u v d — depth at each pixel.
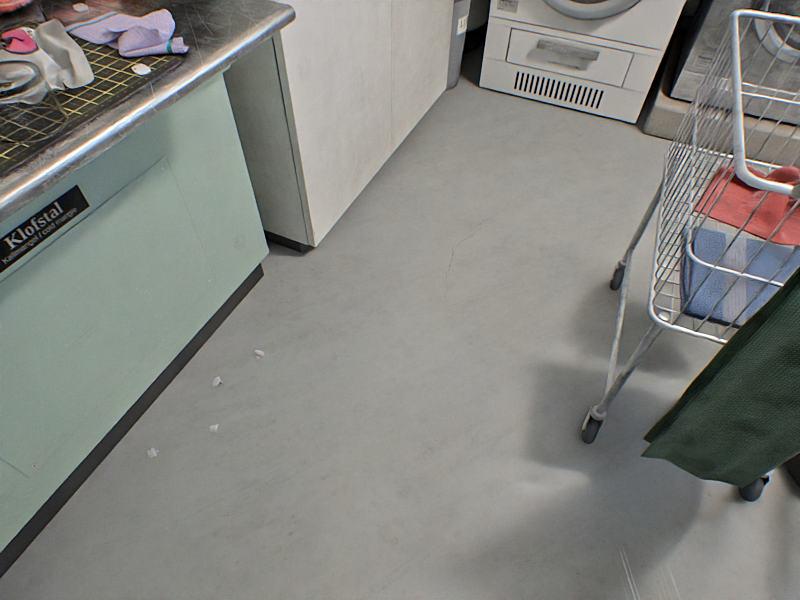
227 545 1.145
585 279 1.679
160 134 1.046
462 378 1.432
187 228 1.211
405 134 2.061
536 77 2.308
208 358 1.461
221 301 1.444
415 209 1.891
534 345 1.507
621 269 1.609
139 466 1.257
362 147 1.731
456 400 1.387
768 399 0.866
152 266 1.148
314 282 1.652
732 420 0.941
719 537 1.173
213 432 1.317
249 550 1.139
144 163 1.034
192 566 1.117
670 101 2.147
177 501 1.205
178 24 0.789
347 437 1.314
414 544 1.153
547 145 2.169
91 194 0.947
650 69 2.087
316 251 1.743
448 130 2.231
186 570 1.112
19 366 0.928
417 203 1.913
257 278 1.635
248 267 1.512
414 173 2.030
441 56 2.137
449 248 1.762
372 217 1.858
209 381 1.413
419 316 1.570
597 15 1.990
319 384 1.412
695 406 0.948
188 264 1.258
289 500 1.210
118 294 1.085
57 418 1.048
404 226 1.830
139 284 1.131
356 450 1.292
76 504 1.197
